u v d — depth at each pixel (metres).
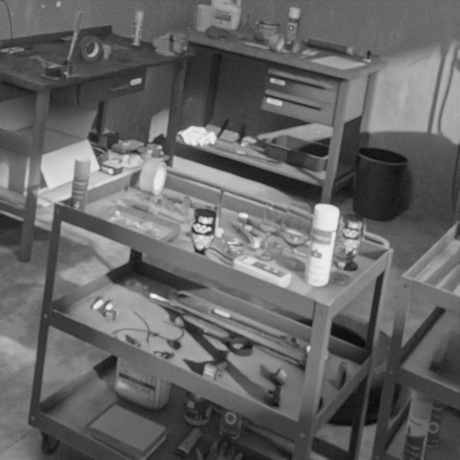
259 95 6.118
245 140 5.873
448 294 2.788
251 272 2.556
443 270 3.051
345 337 3.856
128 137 5.912
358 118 5.780
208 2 6.250
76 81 4.306
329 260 2.569
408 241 5.171
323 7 5.829
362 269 2.733
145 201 3.016
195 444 2.924
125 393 3.093
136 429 2.890
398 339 2.878
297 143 5.877
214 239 2.796
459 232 3.413
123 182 3.092
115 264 4.364
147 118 6.067
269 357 2.830
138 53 4.981
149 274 3.239
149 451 2.806
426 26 5.509
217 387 2.554
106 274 3.123
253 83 6.133
